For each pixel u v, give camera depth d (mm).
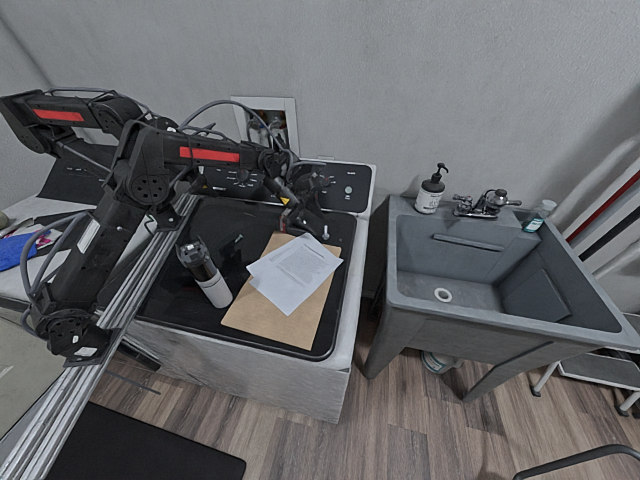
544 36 589
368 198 777
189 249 417
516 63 635
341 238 682
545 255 825
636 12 532
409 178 938
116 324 479
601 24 555
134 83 916
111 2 744
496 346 731
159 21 751
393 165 915
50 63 935
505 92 683
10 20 853
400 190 985
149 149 337
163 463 1017
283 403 979
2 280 629
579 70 618
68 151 545
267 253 629
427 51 658
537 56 617
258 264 606
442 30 622
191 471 997
